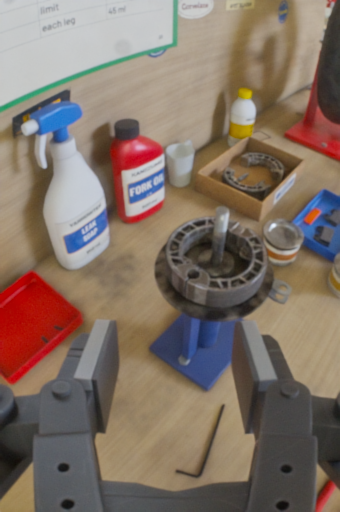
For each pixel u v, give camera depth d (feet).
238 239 1.268
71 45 0.647
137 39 0.780
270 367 0.321
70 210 1.650
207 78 2.360
